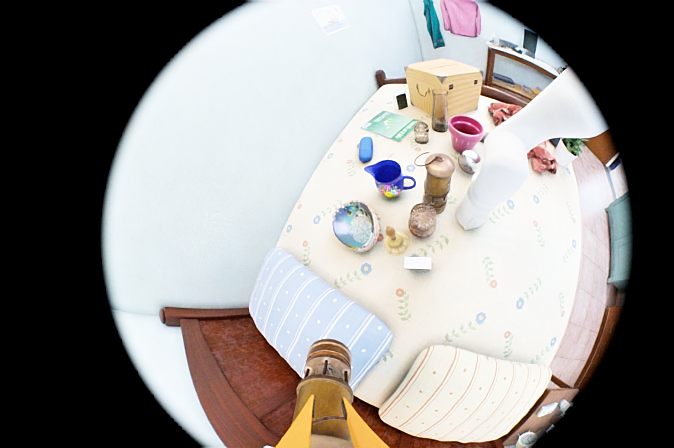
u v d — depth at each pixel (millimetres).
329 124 747
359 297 504
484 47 540
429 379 286
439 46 865
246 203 541
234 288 584
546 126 82
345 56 515
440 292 431
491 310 361
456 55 902
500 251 397
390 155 597
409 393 290
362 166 637
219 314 463
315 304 422
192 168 275
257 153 491
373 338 369
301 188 794
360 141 633
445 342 381
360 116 754
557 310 245
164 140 129
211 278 457
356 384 355
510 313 331
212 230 428
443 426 189
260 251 690
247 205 549
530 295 318
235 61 167
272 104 422
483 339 340
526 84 627
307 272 504
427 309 430
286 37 222
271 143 524
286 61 324
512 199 414
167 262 253
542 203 361
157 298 196
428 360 321
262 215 638
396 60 866
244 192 513
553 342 209
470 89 411
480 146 493
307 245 619
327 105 660
